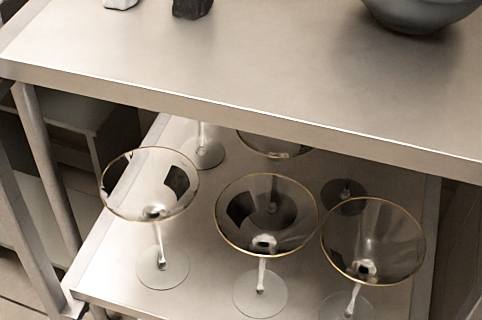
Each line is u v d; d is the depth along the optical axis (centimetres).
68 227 98.2
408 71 47.9
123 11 53.5
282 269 78.9
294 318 73.8
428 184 90.1
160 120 99.1
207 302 75.3
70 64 47.9
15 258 140.3
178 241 81.8
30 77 45.8
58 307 72.9
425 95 45.9
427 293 76.7
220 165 91.8
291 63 48.3
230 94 45.5
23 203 59.4
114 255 80.0
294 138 41.9
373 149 40.3
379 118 43.9
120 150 125.8
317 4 54.7
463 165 38.8
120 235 82.3
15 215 58.3
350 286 77.1
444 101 45.4
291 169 91.5
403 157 39.9
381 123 43.5
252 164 92.1
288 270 78.8
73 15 53.0
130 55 48.8
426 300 76.0
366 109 44.6
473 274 89.5
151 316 71.9
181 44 49.9
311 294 76.3
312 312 74.5
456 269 103.9
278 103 44.9
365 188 89.0
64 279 77.5
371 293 76.4
